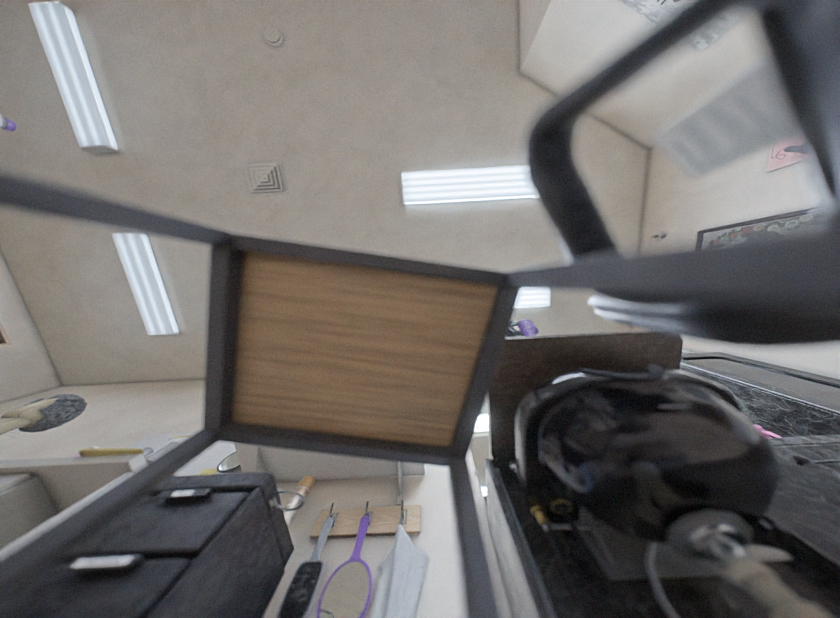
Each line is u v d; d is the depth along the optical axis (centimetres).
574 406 45.7
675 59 127.9
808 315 20.0
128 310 208.5
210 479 59.7
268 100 174.8
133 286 196.5
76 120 170.8
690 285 11.5
